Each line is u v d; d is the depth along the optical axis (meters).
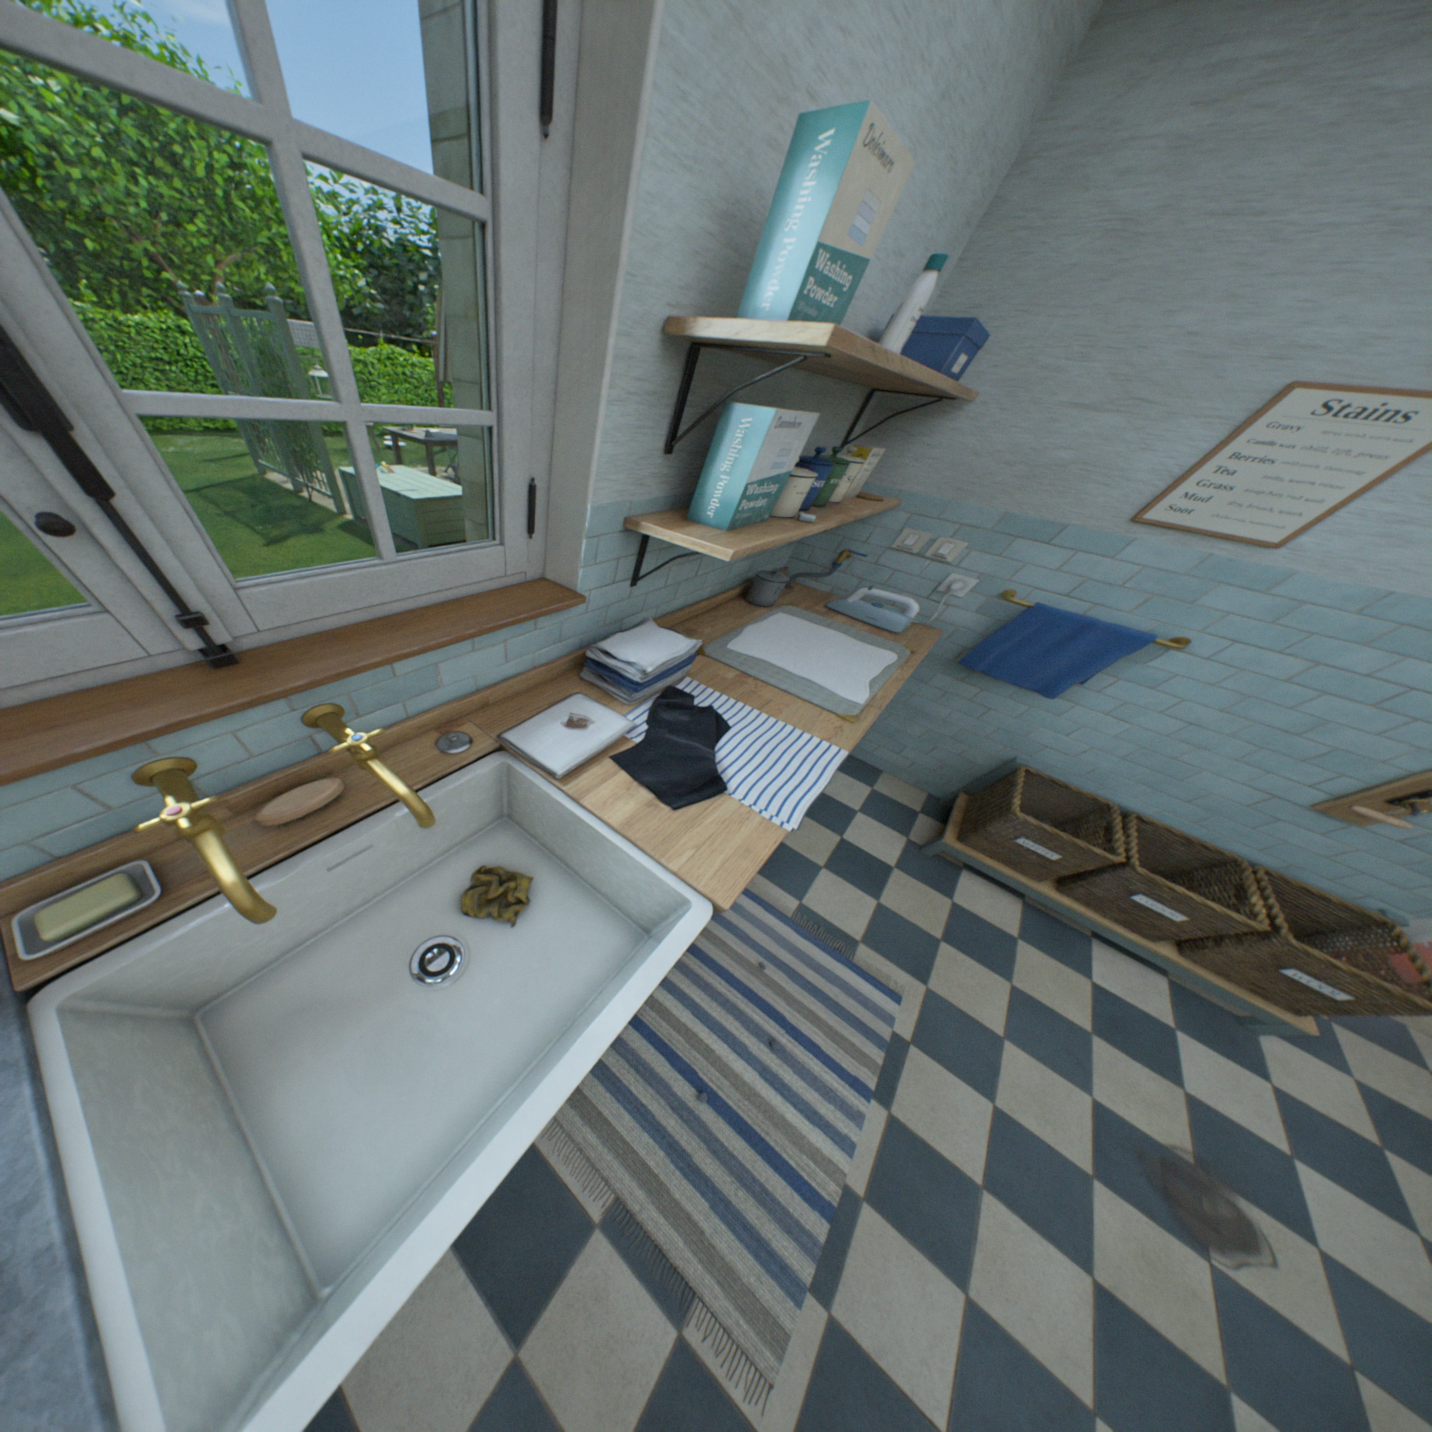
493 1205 0.866
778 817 0.777
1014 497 1.286
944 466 1.347
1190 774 1.365
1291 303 0.882
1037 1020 1.253
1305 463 0.959
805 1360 0.765
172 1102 0.513
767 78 0.513
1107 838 1.462
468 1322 0.758
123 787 0.539
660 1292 0.805
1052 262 1.033
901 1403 0.742
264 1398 0.329
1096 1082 1.147
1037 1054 1.184
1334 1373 0.817
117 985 0.521
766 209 0.630
